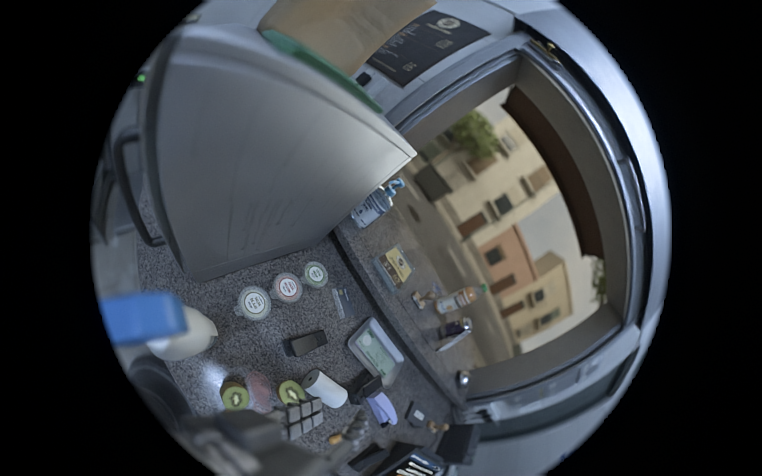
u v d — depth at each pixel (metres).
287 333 0.260
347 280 0.468
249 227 0.164
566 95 0.112
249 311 0.206
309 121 0.098
